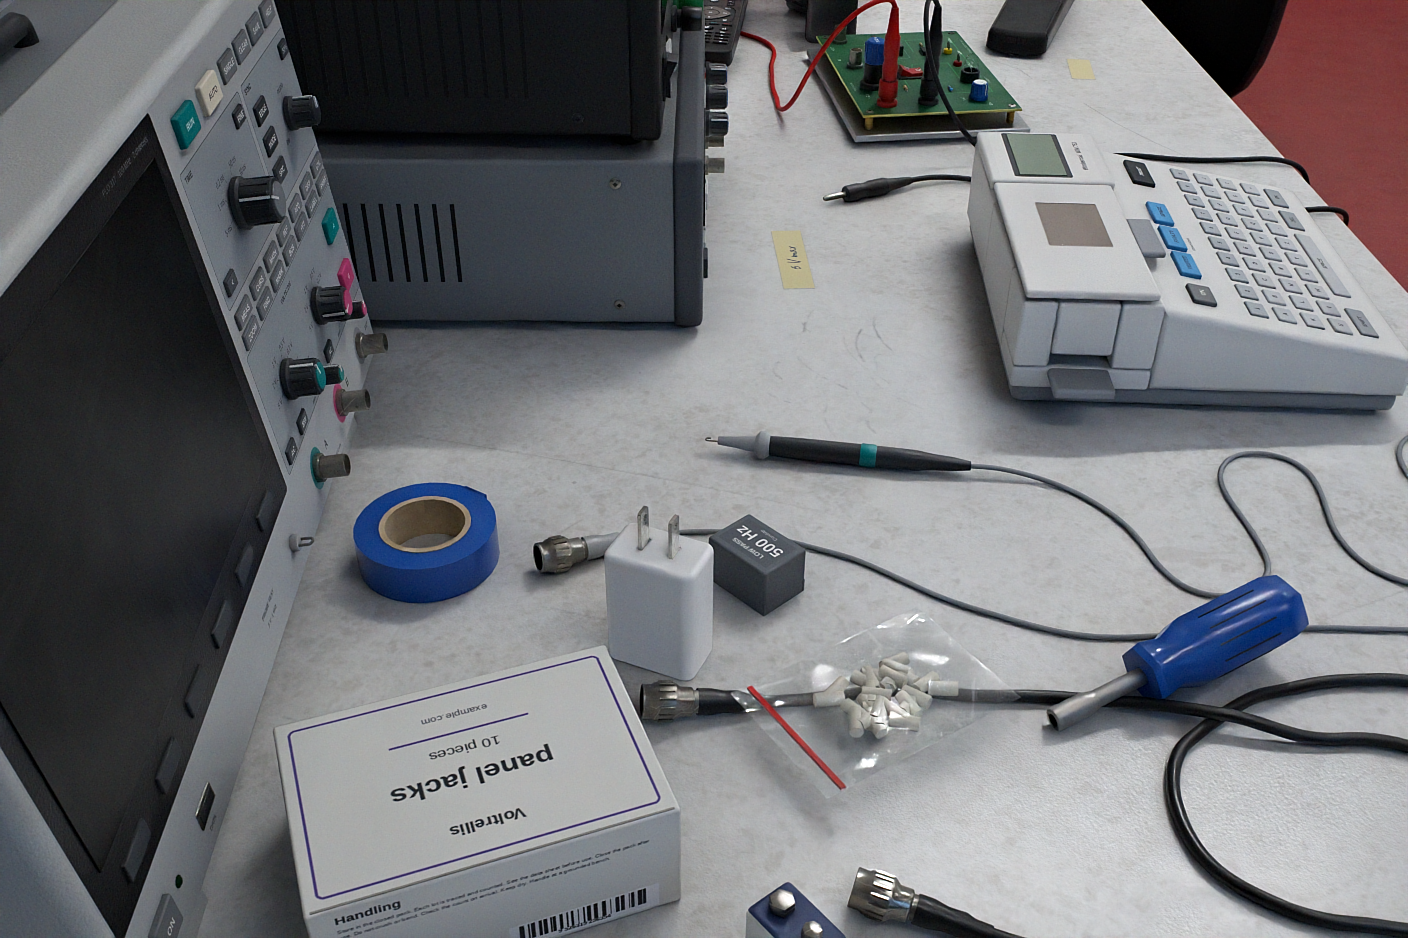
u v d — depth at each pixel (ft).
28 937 1.169
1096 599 1.893
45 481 1.170
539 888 1.389
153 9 1.718
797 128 3.259
